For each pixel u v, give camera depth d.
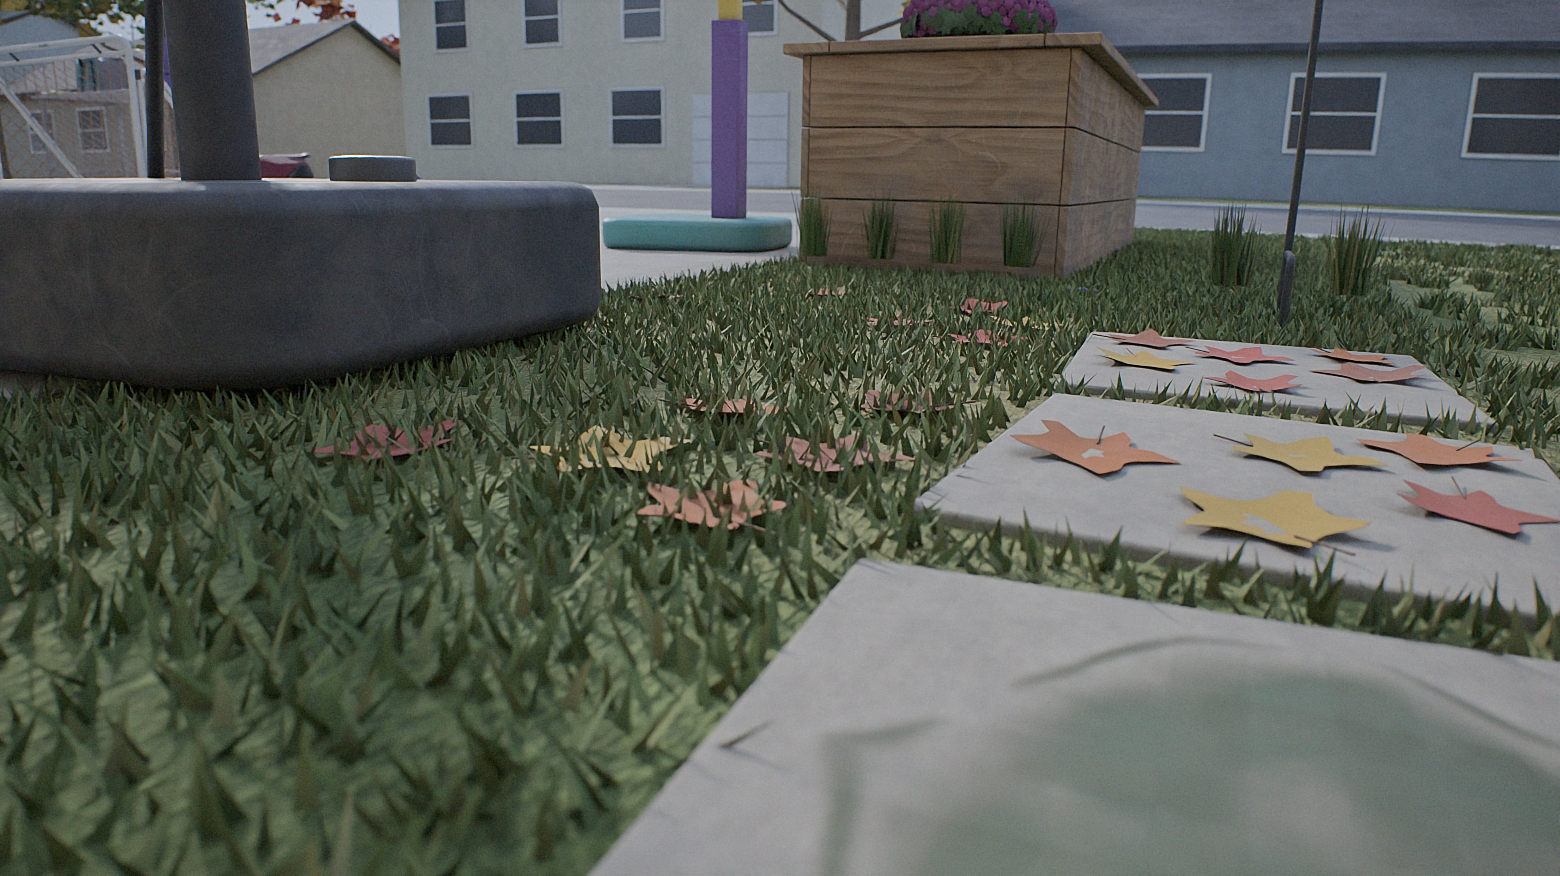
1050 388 0.946
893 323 1.375
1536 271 2.674
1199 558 0.532
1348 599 0.498
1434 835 0.298
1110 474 0.677
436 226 0.969
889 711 0.370
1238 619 0.452
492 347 1.107
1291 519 0.583
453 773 0.341
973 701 0.378
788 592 0.498
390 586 0.495
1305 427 0.821
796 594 0.492
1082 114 2.038
